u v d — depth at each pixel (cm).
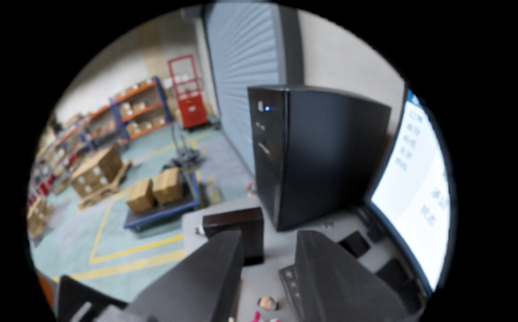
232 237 9.0
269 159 31.8
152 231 147.8
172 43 291.9
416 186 15.9
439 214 11.0
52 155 237.8
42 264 121.2
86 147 389.5
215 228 27.0
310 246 7.2
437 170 10.0
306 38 35.9
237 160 218.8
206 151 255.5
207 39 167.0
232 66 121.4
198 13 106.2
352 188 39.0
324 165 29.5
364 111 21.2
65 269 117.8
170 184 136.8
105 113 381.2
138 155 318.4
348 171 33.0
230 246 8.1
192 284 5.6
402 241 21.2
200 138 308.8
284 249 40.0
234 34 80.6
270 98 21.3
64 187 321.2
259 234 29.9
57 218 206.0
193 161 236.7
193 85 439.7
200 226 46.8
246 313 30.2
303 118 21.0
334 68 35.8
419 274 15.6
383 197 25.4
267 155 32.1
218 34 114.8
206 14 110.4
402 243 21.2
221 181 188.4
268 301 28.2
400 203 20.8
